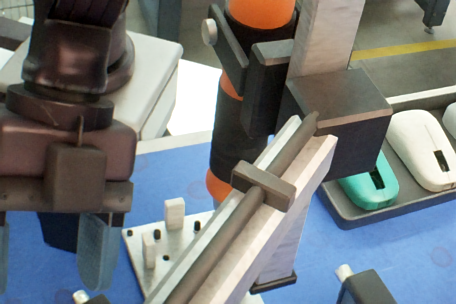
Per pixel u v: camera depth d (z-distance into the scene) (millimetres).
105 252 388
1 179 322
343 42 295
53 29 342
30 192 337
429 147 773
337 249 670
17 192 330
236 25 341
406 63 2495
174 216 608
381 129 295
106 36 367
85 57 351
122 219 392
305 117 277
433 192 762
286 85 289
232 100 372
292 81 288
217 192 420
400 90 2361
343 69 306
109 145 372
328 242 674
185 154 713
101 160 348
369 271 567
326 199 697
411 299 644
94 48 357
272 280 400
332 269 648
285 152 254
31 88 346
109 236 388
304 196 266
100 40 362
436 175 756
